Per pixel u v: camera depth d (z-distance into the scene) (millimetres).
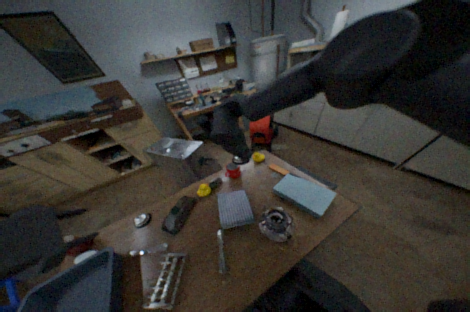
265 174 775
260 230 544
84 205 1715
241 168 846
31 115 1539
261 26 2167
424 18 119
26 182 1444
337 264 909
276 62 2084
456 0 109
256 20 2081
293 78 207
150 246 563
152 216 675
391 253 909
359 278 842
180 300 421
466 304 111
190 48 1889
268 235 514
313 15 1693
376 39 131
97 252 509
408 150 1238
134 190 1786
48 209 221
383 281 817
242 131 387
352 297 692
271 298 456
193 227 598
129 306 429
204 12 1737
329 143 1908
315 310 378
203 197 717
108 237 624
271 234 514
